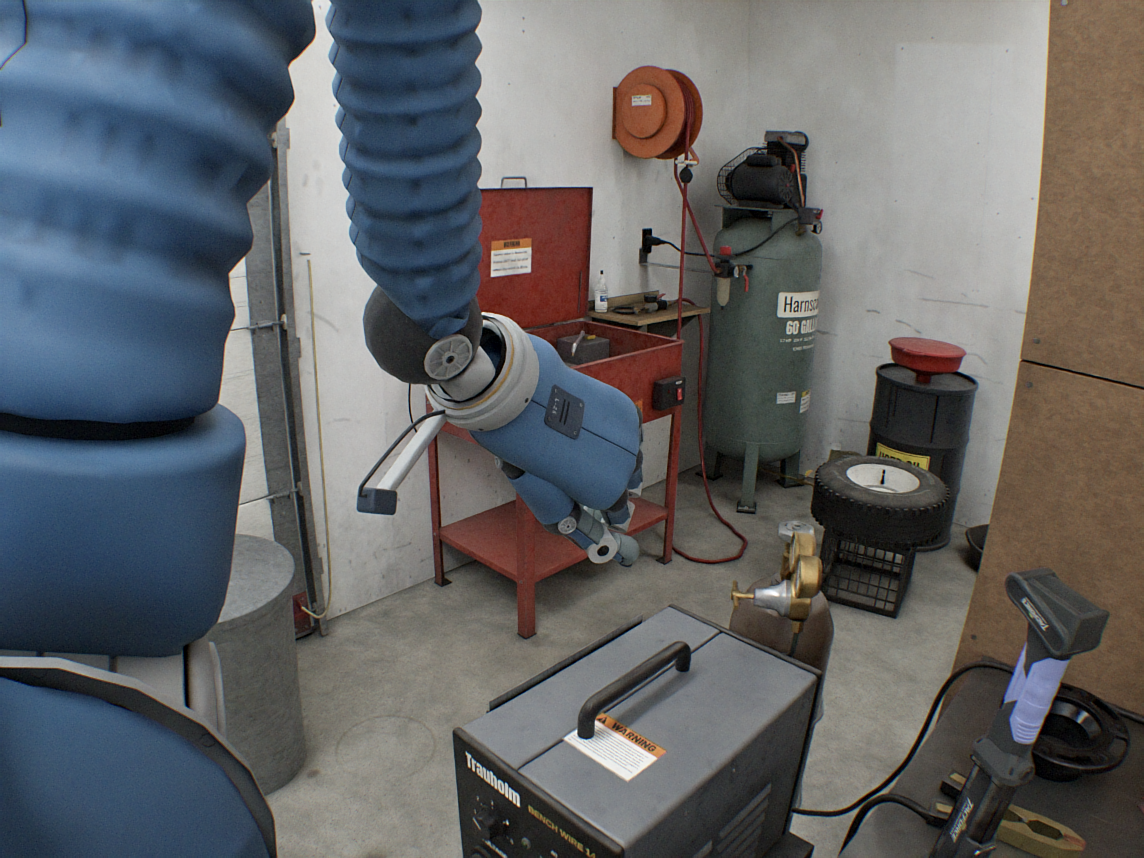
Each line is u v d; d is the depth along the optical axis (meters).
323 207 2.302
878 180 3.351
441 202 0.416
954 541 3.252
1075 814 0.732
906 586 2.846
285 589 1.762
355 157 0.401
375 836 1.746
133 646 0.212
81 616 0.193
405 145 0.384
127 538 0.186
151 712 0.189
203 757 0.188
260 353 2.215
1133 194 0.807
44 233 0.169
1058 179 0.875
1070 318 0.907
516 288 2.893
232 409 2.196
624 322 3.092
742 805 0.968
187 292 0.198
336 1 0.335
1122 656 0.925
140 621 0.204
